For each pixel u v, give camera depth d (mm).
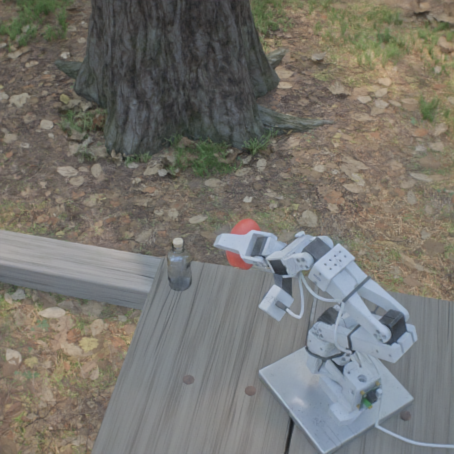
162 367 1160
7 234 2338
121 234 2460
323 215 2524
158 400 1117
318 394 1105
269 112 2824
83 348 2135
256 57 2897
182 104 2715
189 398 1120
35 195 2594
